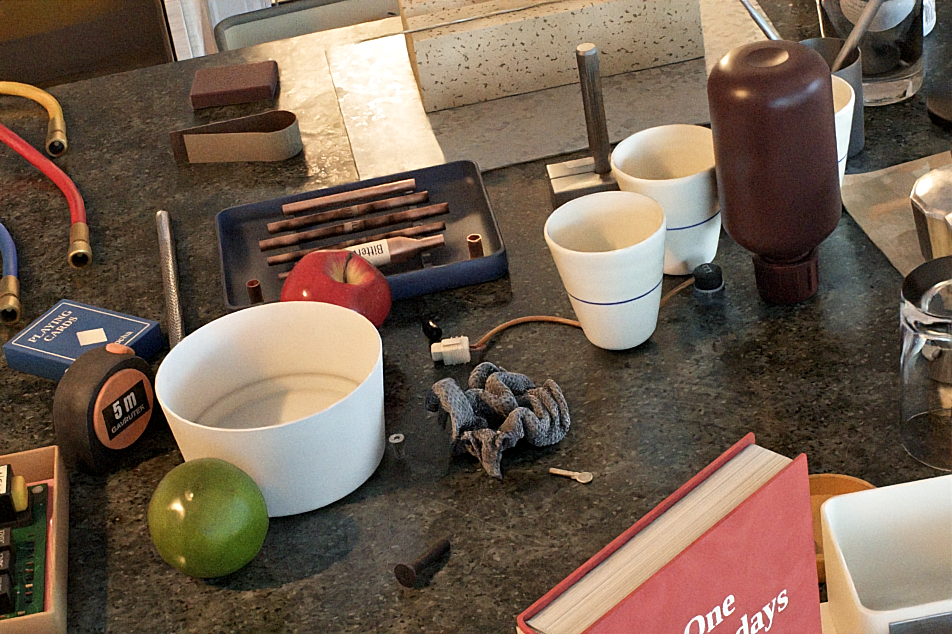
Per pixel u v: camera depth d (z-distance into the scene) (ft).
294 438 4.717
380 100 6.371
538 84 6.267
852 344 5.073
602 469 4.828
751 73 4.949
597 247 5.209
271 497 4.807
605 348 5.155
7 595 4.632
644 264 5.005
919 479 4.641
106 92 6.698
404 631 4.486
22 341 5.478
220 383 5.103
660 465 4.810
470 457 4.933
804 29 6.374
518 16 6.188
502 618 4.475
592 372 5.132
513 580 4.567
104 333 5.453
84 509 4.982
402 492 4.864
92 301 5.714
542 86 6.272
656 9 6.209
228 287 5.603
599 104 5.574
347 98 6.411
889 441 4.761
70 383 5.031
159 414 5.177
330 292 5.184
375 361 4.970
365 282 5.222
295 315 5.091
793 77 4.925
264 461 4.743
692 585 3.344
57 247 5.970
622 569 3.317
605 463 4.844
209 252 5.830
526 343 5.269
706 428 4.894
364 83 6.473
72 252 5.830
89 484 5.058
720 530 3.357
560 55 6.235
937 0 6.404
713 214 5.305
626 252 4.961
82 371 5.038
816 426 4.842
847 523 4.253
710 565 3.363
